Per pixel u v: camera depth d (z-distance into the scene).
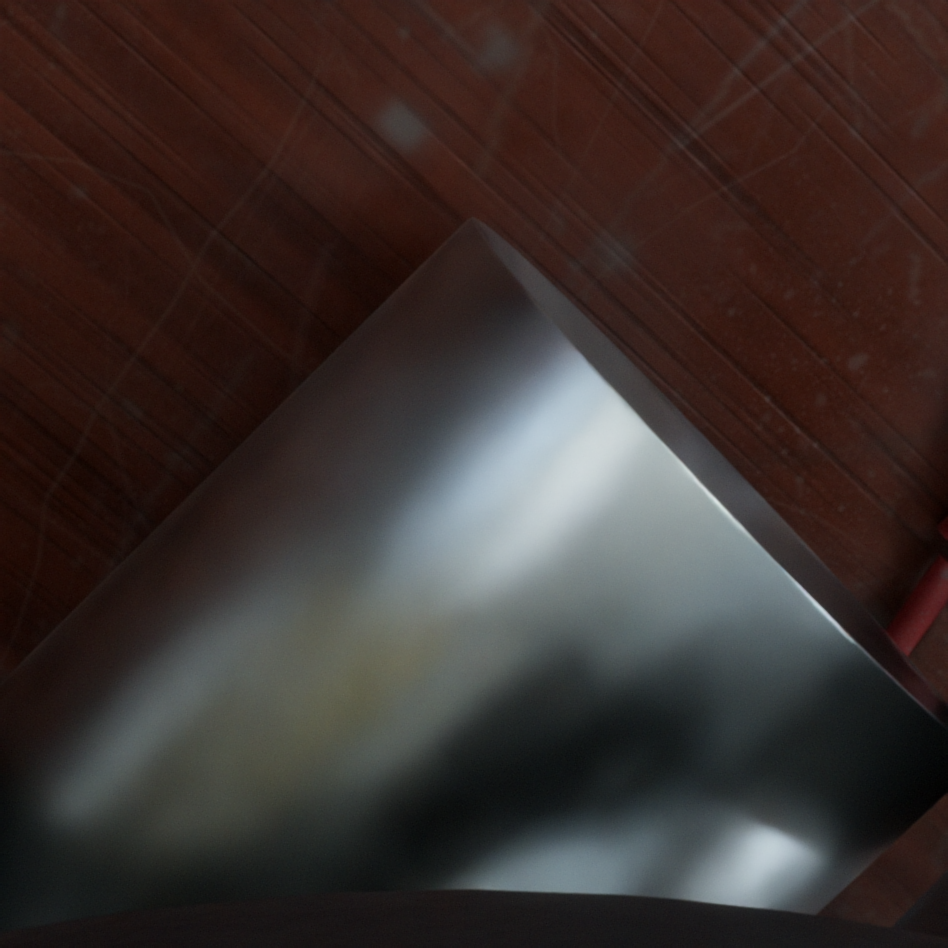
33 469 0.174
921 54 0.176
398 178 0.172
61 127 0.166
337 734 0.138
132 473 0.175
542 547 0.137
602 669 0.136
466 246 0.149
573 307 0.173
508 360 0.140
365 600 0.139
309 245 0.172
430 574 0.138
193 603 0.146
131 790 0.142
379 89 0.169
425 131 0.171
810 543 0.187
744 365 0.181
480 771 0.137
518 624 0.137
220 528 0.148
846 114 0.176
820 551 0.188
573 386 0.138
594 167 0.174
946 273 0.182
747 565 0.135
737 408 0.182
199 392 0.174
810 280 0.180
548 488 0.137
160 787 0.141
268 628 0.142
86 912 0.141
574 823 0.138
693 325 0.179
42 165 0.167
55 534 0.176
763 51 0.173
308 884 0.138
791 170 0.177
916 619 0.187
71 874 0.142
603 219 0.175
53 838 0.144
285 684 0.140
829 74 0.175
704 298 0.179
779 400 0.183
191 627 0.145
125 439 0.174
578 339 0.172
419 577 0.139
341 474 0.144
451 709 0.137
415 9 0.168
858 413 0.184
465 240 0.150
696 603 0.135
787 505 0.186
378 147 0.171
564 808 0.137
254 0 0.165
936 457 0.187
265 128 0.169
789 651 0.136
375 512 0.141
